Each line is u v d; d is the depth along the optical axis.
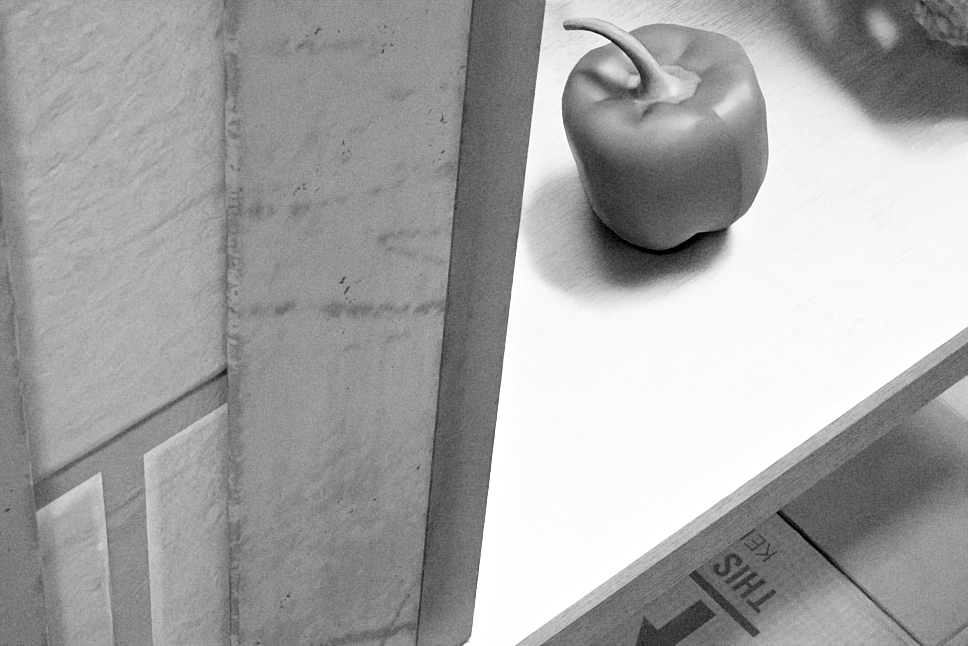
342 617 0.828
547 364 1.037
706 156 1.030
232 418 0.708
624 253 1.075
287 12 0.608
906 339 1.056
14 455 0.648
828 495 1.648
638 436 1.018
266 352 0.696
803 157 1.114
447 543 0.892
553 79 1.133
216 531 0.752
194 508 0.735
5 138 0.577
